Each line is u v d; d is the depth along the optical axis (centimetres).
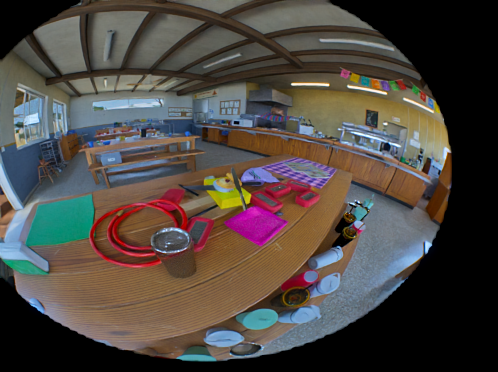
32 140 164.4
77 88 309.8
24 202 104.6
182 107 693.7
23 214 85.9
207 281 22.4
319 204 50.6
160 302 15.3
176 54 210.8
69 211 40.7
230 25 84.8
